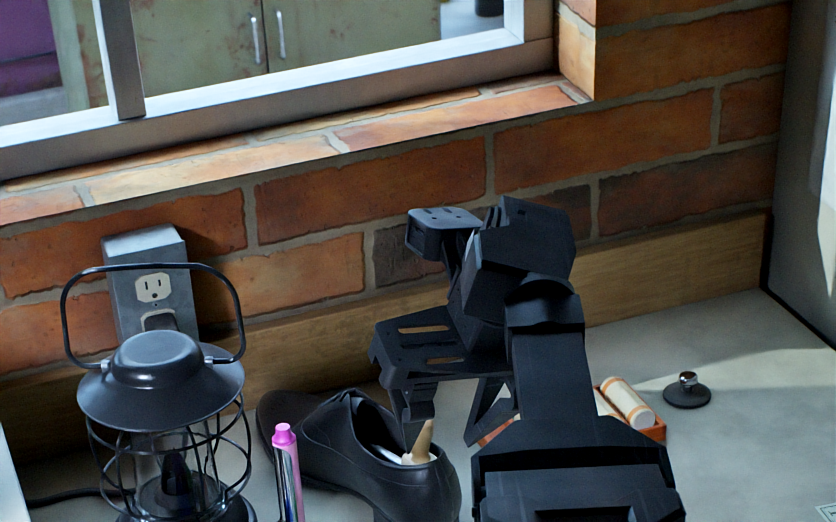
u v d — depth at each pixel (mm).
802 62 1630
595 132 1631
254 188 1543
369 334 1653
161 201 1519
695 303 1767
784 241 1749
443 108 1622
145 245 1496
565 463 830
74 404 1587
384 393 1666
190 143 1597
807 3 1595
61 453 1613
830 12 1561
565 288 959
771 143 1709
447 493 1405
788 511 1458
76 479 1581
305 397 1591
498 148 1605
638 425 1555
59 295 1540
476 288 967
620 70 1600
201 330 1612
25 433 1587
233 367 1325
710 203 1727
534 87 1648
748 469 1514
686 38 1604
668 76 1622
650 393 1630
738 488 1491
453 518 1426
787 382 1628
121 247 1496
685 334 1717
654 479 798
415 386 1119
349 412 1467
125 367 1284
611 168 1661
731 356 1675
